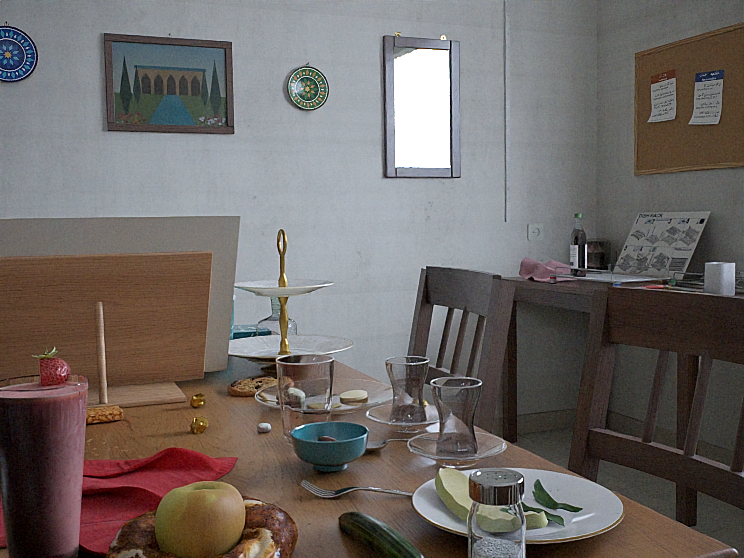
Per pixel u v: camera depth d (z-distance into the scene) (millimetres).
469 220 3657
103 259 1196
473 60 3617
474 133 3641
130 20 3058
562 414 3899
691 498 2646
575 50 3817
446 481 758
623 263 3510
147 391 1278
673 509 2814
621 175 3735
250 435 1038
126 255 1206
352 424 933
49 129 2974
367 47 3423
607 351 1309
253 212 3281
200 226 1231
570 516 726
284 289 1412
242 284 1523
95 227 1173
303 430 925
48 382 659
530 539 643
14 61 2912
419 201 3558
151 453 964
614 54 3746
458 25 3578
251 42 3236
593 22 3846
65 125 2994
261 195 3289
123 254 1205
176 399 1230
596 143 3894
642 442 1221
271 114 3285
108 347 1278
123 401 1209
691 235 3223
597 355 1304
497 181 3700
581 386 1327
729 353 1118
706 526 2657
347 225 3437
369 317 3501
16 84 2924
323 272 3409
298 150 3336
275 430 1060
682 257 3210
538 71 3748
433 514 708
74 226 1162
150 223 1200
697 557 650
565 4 3781
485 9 3624
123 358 1299
